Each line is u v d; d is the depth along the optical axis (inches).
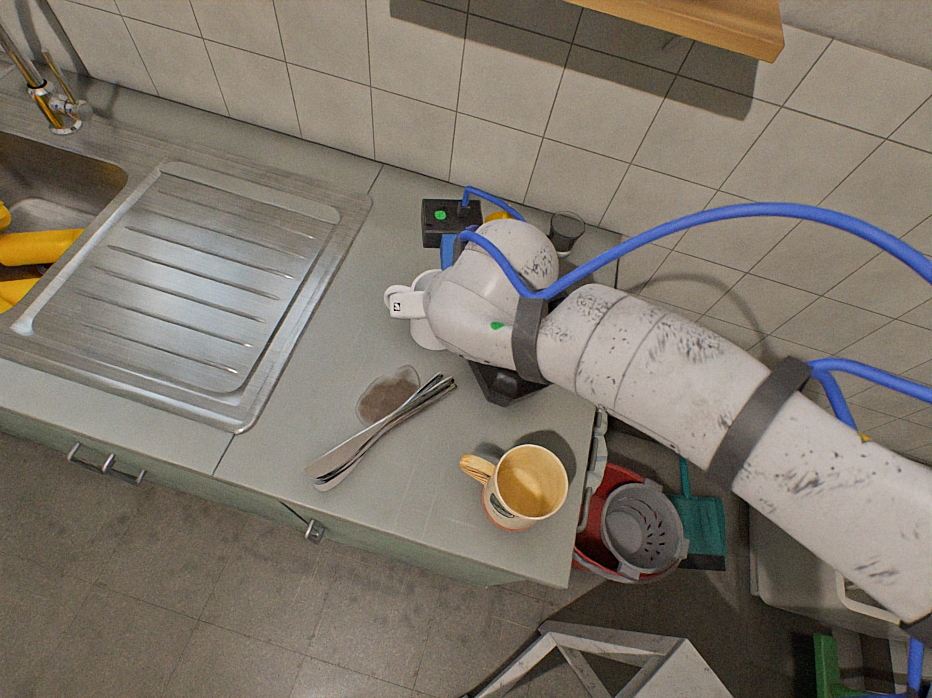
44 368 24.93
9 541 49.48
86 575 49.00
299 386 26.45
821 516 7.81
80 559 49.60
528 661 45.91
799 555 48.44
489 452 26.06
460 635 50.89
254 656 47.64
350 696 47.12
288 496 23.65
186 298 28.25
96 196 35.86
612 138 29.04
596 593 54.61
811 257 32.36
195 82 33.91
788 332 39.24
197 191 32.29
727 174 28.96
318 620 49.87
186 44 31.42
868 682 53.13
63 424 23.86
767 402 8.30
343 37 28.17
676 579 56.45
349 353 27.81
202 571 50.58
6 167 35.41
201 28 30.12
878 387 42.00
